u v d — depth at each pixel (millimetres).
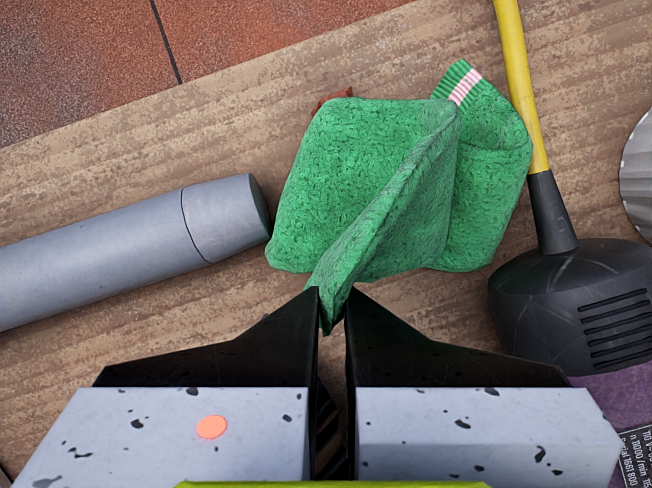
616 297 162
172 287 237
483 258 210
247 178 202
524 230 226
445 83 205
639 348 164
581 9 213
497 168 179
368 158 200
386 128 196
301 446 65
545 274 176
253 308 236
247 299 236
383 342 94
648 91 216
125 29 1002
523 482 69
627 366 165
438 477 68
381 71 220
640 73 215
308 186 199
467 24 216
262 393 74
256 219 198
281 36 992
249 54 999
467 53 218
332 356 237
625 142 219
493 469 68
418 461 67
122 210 204
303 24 987
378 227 116
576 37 215
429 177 146
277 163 227
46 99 1027
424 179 139
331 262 124
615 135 219
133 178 231
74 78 1019
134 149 229
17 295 200
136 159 230
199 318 238
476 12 215
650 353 163
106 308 239
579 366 169
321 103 216
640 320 163
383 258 171
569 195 223
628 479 173
